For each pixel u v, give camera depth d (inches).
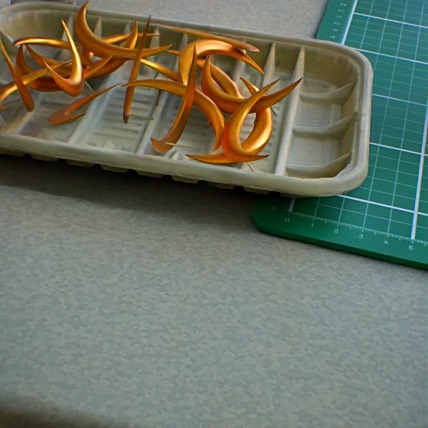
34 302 13.47
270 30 21.85
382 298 14.44
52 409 11.95
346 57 19.24
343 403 12.57
